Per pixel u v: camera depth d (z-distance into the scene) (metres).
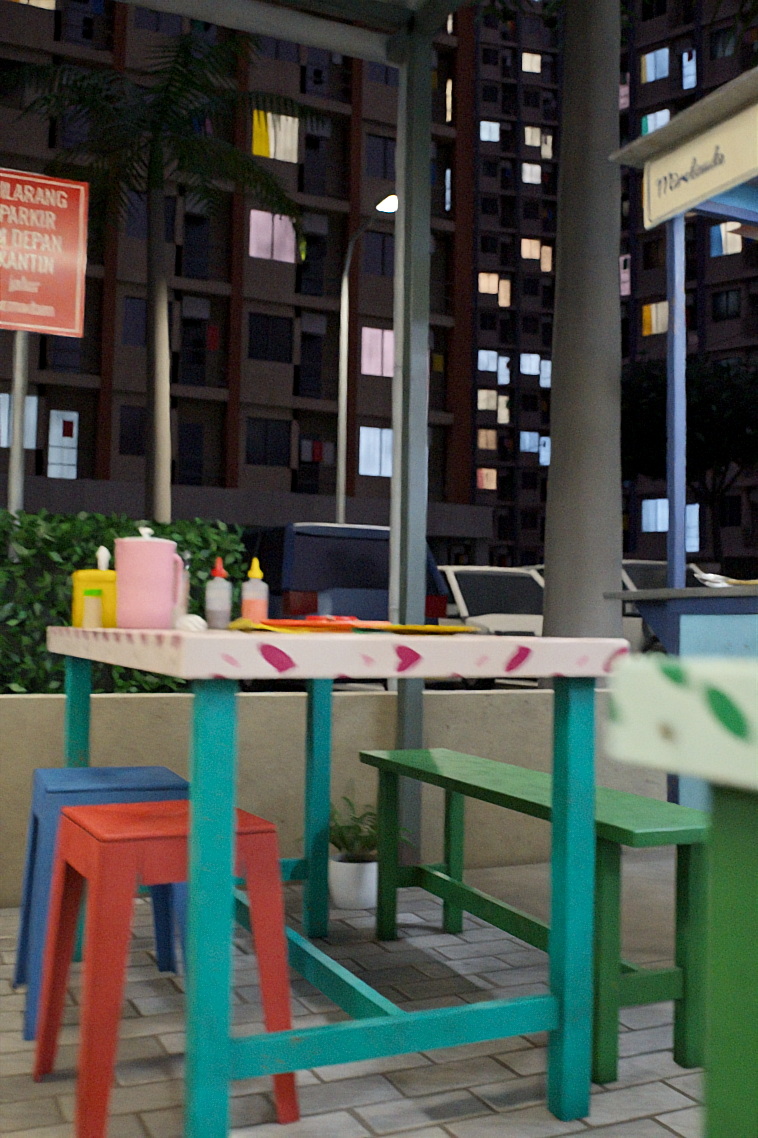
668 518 2.776
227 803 1.471
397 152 3.602
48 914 1.994
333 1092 1.774
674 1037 1.913
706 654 2.653
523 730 3.545
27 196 3.278
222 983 1.459
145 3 3.260
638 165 2.899
